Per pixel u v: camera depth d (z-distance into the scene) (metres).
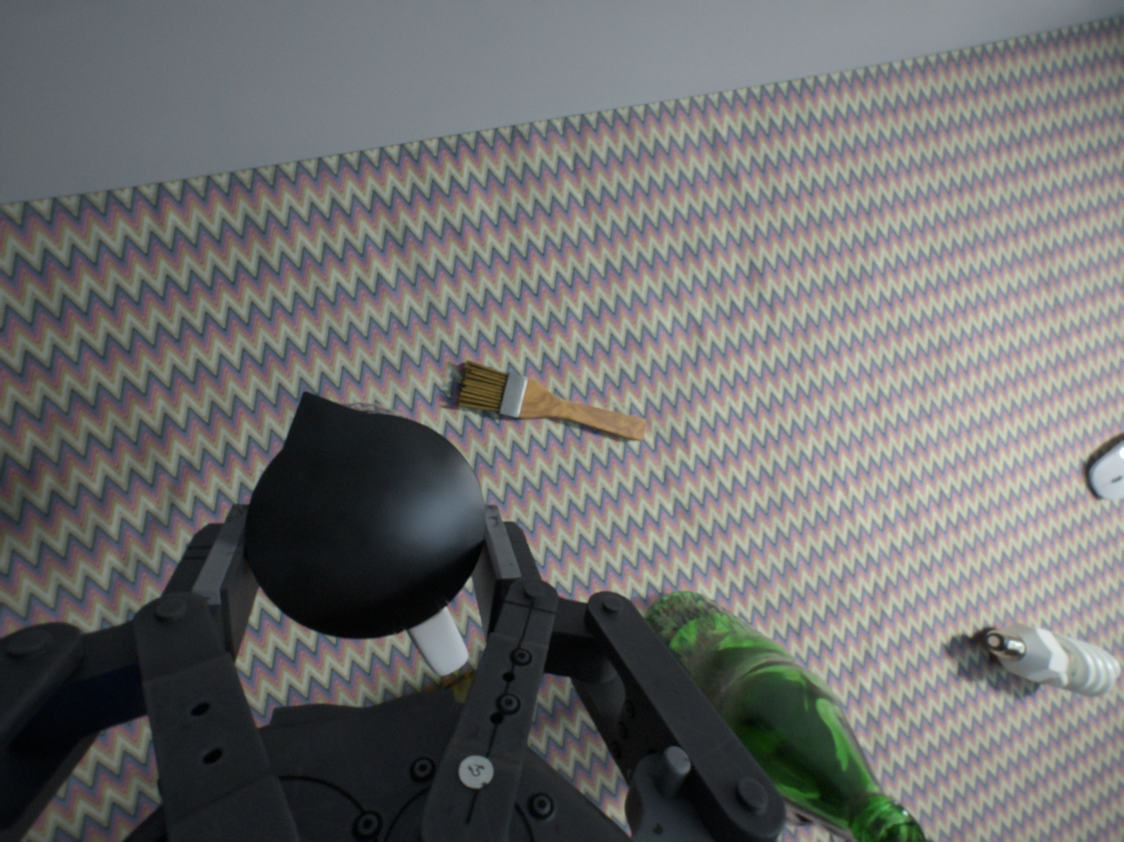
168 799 0.069
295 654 0.421
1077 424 0.645
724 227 0.519
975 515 0.604
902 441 0.577
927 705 0.588
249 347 0.412
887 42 0.522
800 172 0.541
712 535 0.517
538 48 0.372
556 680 0.477
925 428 0.585
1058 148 0.632
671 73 0.456
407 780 0.082
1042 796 0.631
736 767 0.093
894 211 0.572
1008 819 0.618
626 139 0.492
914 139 0.578
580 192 0.481
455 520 0.139
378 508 0.129
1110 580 0.660
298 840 0.066
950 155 0.592
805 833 0.547
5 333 0.373
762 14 0.413
